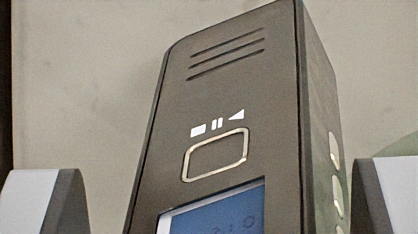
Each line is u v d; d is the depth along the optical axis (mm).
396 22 147
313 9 147
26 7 150
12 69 158
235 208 105
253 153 110
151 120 130
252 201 104
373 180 87
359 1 146
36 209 85
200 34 148
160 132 125
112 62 154
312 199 97
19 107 160
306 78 120
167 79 139
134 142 161
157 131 126
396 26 148
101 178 165
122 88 156
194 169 114
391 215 82
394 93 154
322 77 133
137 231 107
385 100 154
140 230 107
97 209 169
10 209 86
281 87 121
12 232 82
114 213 169
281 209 98
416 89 153
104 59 154
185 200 108
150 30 151
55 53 154
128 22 150
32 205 86
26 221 84
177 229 106
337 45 150
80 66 155
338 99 155
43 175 91
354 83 153
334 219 104
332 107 132
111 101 158
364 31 148
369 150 159
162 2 148
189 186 110
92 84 156
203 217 106
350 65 152
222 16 149
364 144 159
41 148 163
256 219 101
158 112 131
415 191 85
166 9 149
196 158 116
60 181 90
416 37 148
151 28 151
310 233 92
